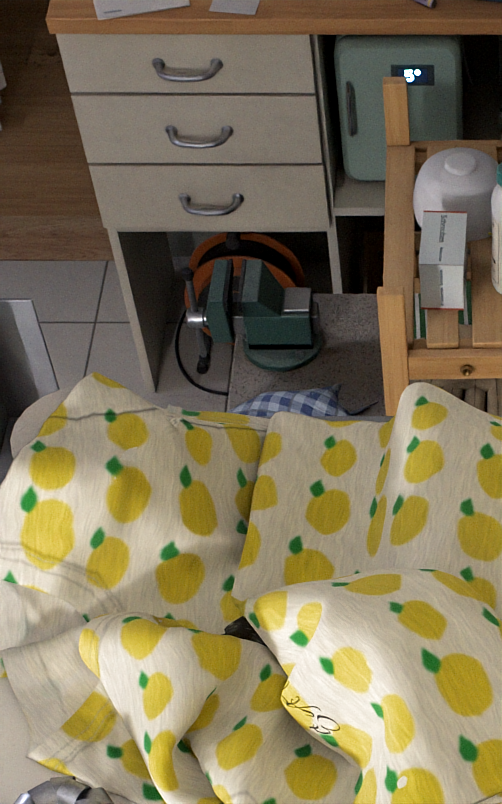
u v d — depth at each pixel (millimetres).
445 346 1720
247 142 2786
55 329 3404
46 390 859
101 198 2879
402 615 696
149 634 733
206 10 2588
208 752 719
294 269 3259
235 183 2855
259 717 728
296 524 810
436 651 690
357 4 2600
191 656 726
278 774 718
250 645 748
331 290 3480
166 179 2847
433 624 696
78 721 754
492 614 711
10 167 3715
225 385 3311
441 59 2730
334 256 3014
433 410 806
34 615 782
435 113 2816
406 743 673
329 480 834
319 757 733
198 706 721
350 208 2913
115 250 2999
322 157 2820
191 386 3308
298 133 2772
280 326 2055
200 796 712
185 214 2909
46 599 782
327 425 852
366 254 3291
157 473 776
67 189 3671
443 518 761
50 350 3367
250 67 2667
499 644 700
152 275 3273
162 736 711
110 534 771
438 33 2597
